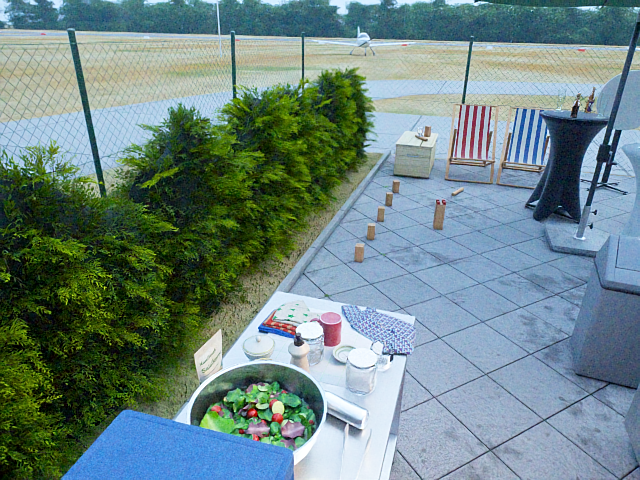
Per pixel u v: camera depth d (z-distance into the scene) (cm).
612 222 498.9
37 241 185.0
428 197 561.9
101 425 231.0
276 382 135.0
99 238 199.3
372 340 167.6
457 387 262.3
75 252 187.9
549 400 253.1
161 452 91.2
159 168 265.8
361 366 137.1
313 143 470.9
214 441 93.9
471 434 230.5
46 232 188.8
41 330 190.5
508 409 246.4
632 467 214.8
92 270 197.5
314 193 484.4
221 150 276.2
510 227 479.7
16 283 179.2
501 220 497.3
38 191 182.8
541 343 300.0
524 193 584.3
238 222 354.9
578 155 472.2
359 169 670.4
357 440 126.8
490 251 425.5
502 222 492.0
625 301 245.1
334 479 115.6
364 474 117.1
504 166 679.8
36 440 184.3
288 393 132.9
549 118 461.6
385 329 173.8
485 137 647.5
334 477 116.1
